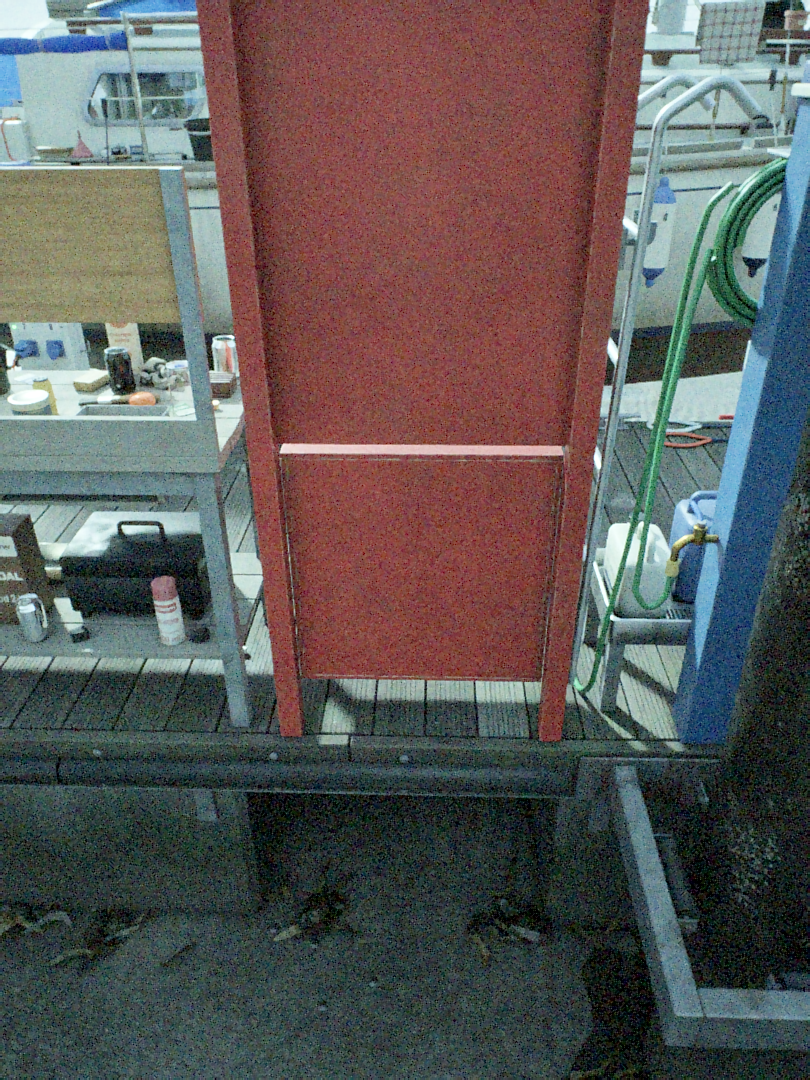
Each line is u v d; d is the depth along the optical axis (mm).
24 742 2271
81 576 2223
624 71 1424
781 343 1658
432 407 1817
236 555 2606
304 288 1693
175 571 2204
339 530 1988
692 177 3979
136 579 2222
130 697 2412
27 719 2333
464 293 1687
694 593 2327
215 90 1461
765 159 3971
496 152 1550
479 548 2001
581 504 1862
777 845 1671
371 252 1652
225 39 1420
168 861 2711
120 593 2248
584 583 2007
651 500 1903
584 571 1994
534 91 1497
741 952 1860
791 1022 1635
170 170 1540
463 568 2032
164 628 2170
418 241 1638
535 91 1497
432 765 2253
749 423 1772
